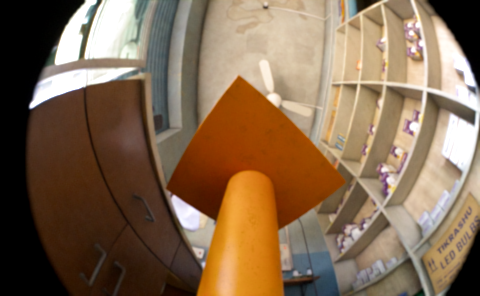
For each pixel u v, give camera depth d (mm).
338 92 1098
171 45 1259
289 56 1792
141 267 250
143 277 240
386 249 536
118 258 173
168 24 1040
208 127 250
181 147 1868
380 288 402
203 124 248
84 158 126
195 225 553
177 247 513
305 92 2049
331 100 1261
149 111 309
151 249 326
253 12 1430
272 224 189
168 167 1562
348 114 1110
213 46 1724
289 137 256
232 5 1348
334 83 1118
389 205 519
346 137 967
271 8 1379
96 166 159
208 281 105
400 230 368
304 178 297
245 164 284
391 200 501
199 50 1742
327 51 1571
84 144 123
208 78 1978
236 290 93
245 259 125
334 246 962
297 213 349
